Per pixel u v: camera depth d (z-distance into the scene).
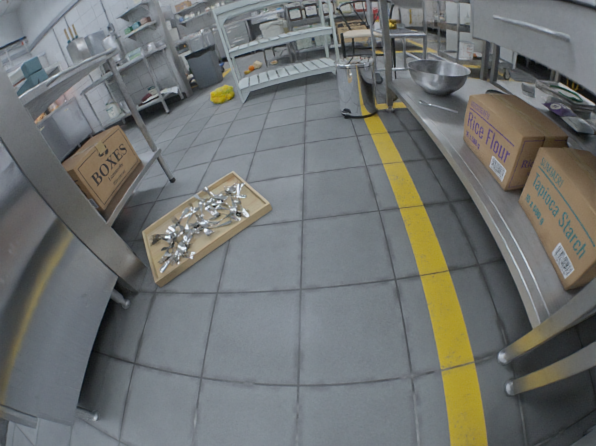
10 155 0.373
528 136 0.459
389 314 0.663
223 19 1.618
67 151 2.784
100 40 2.119
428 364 0.537
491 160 0.634
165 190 1.388
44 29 1.751
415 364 0.547
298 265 0.846
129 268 0.858
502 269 0.651
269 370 0.617
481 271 0.671
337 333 0.659
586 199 0.292
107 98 2.942
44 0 1.424
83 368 0.521
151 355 0.686
